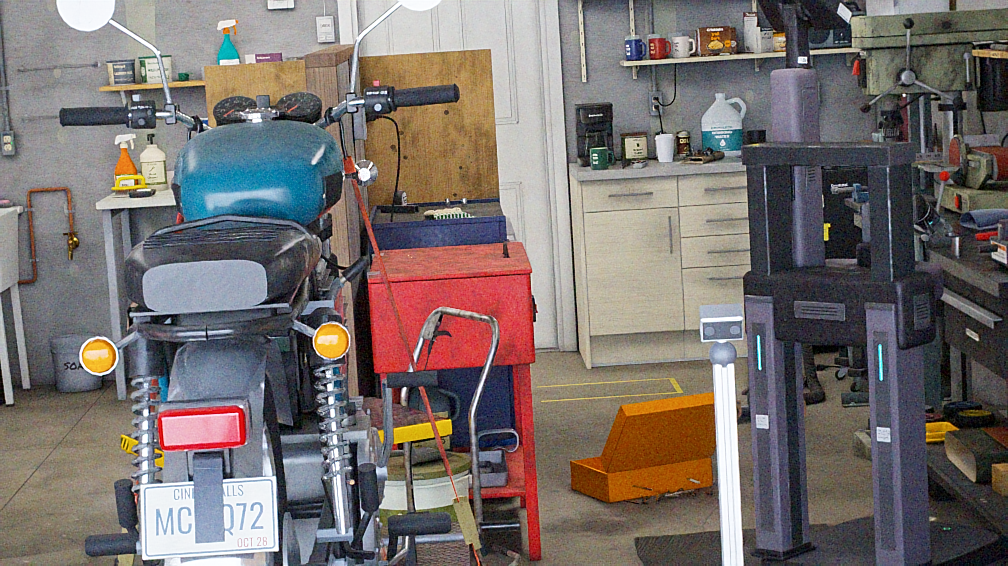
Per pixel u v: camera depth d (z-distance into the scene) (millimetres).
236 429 2877
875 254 5064
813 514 6931
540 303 10530
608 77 10331
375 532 3781
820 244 5403
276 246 3076
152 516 2905
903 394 5076
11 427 9335
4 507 7754
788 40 5345
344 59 6892
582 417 8785
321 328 3099
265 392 3287
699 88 10351
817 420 8436
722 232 9872
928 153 7928
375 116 7249
